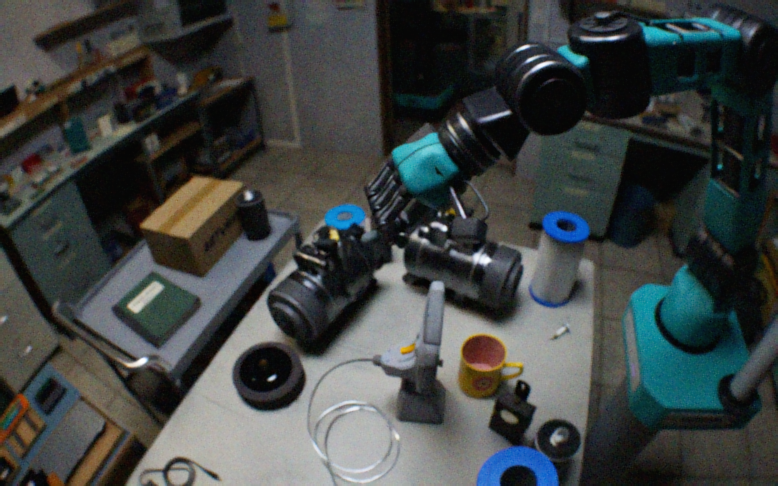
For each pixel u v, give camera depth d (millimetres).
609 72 317
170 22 2289
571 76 316
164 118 2239
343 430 742
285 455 695
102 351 715
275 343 860
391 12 3895
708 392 566
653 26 320
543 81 319
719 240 555
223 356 878
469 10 3810
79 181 2264
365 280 949
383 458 690
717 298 573
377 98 2956
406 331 935
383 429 743
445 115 3880
